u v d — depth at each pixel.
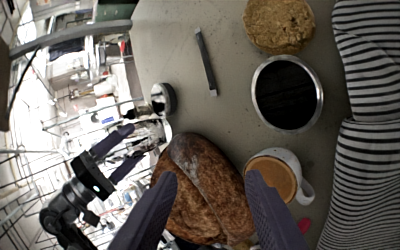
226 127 0.219
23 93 1.474
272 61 0.113
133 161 0.329
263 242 0.062
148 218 0.072
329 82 0.093
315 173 0.127
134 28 0.363
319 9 0.066
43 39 0.187
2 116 0.118
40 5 0.666
